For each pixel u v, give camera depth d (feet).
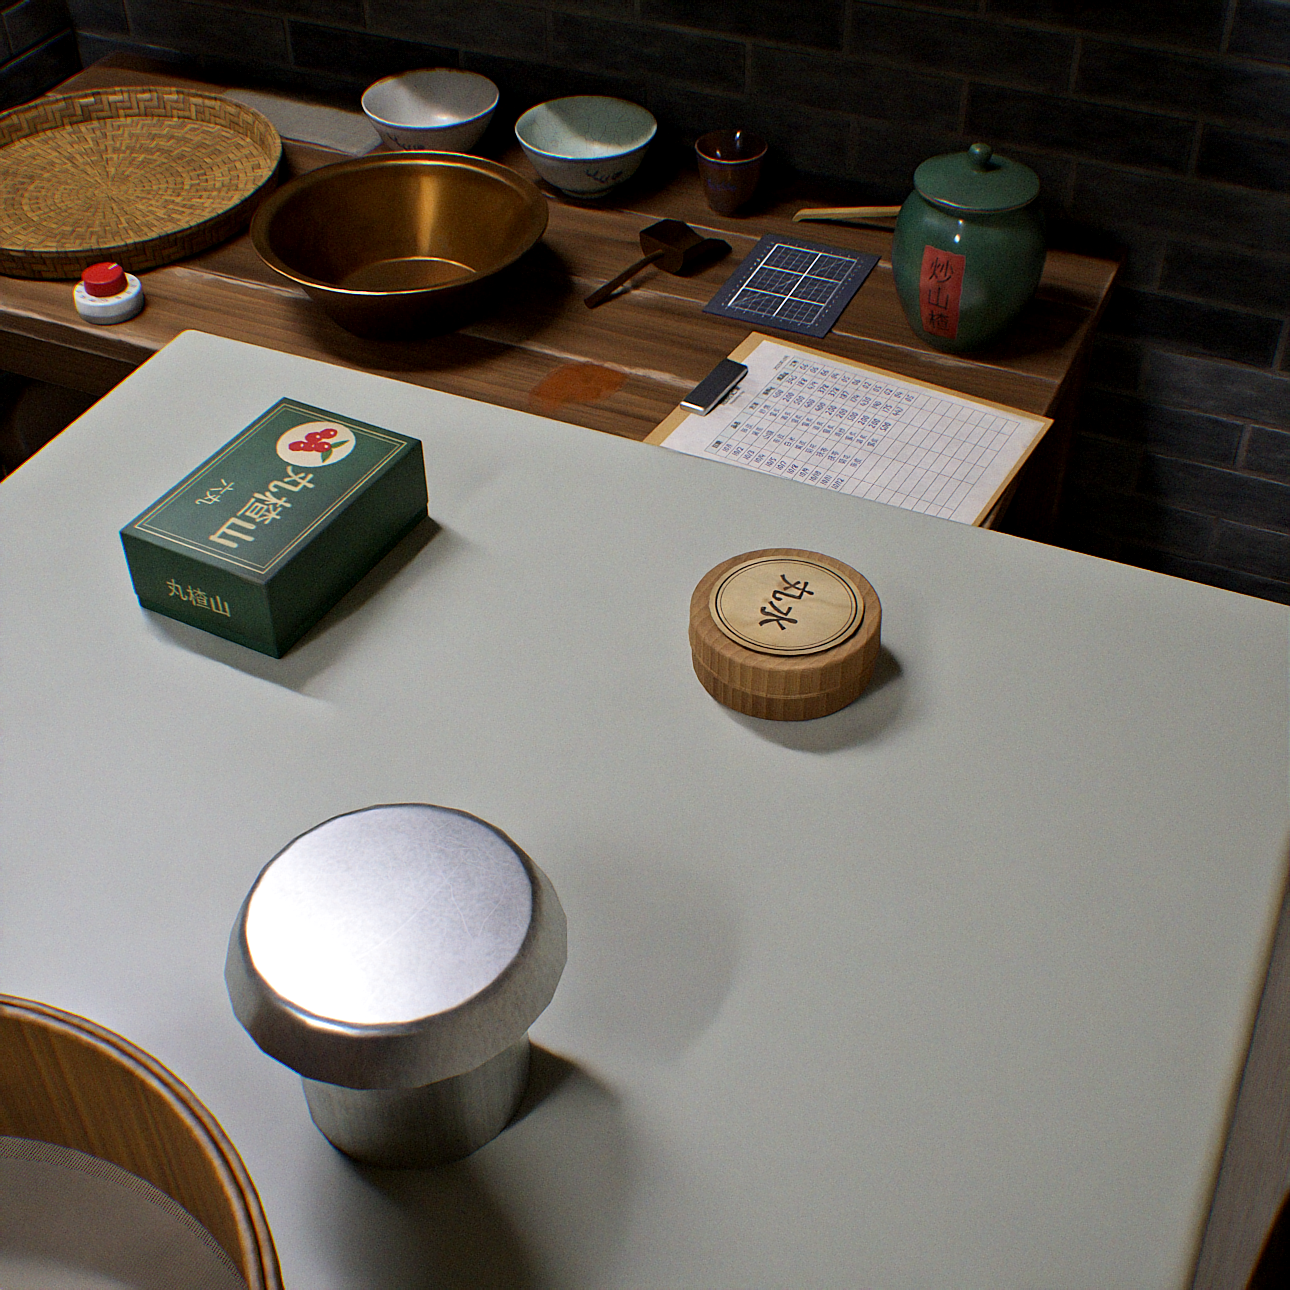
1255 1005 1.588
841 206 6.555
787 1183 1.451
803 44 6.385
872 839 1.734
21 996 1.600
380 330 5.786
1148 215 6.239
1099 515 7.100
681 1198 1.442
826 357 5.757
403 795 1.784
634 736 1.845
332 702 1.888
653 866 1.711
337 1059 1.317
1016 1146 1.474
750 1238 1.414
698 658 1.870
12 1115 1.420
